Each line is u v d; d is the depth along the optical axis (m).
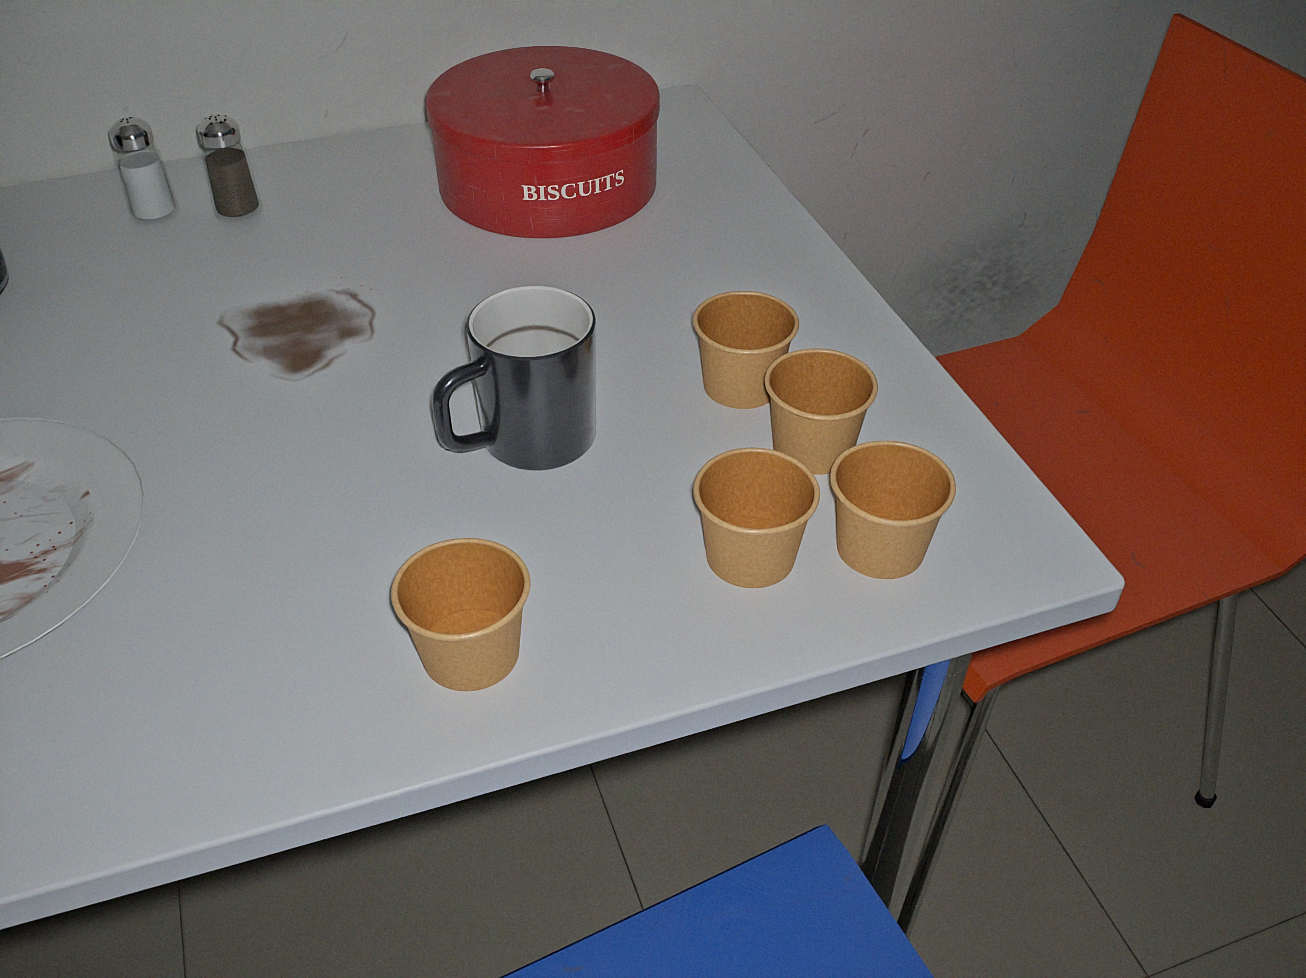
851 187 1.399
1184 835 1.428
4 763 0.619
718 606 0.707
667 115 1.182
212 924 1.331
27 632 0.661
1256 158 1.141
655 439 0.818
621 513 0.764
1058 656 1.044
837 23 1.252
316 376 0.865
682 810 1.448
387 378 0.864
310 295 0.942
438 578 0.673
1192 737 1.534
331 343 0.895
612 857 1.401
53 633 0.685
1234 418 1.214
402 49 1.116
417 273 0.967
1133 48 1.404
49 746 0.628
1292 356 1.149
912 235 1.479
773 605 0.708
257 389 0.853
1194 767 1.500
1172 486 1.222
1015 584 0.723
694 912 0.864
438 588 0.677
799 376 0.809
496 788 0.638
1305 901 1.365
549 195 0.978
